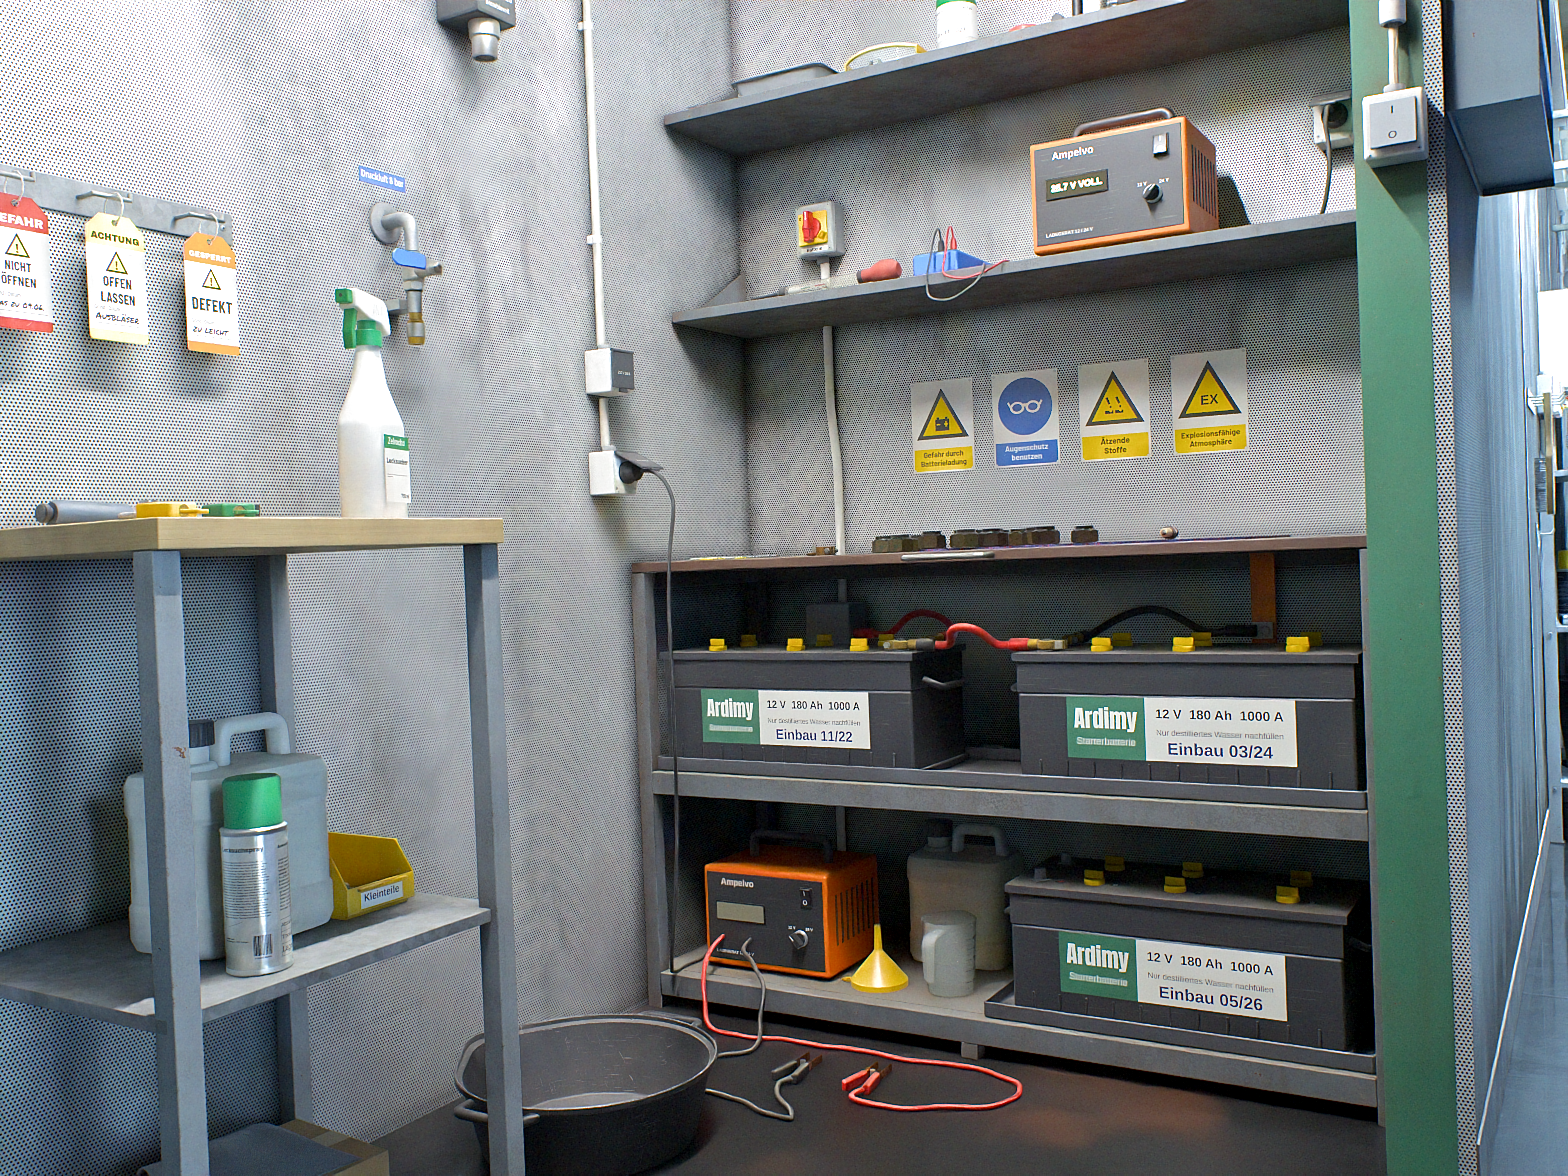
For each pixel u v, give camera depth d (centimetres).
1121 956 212.0
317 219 195.1
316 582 193.3
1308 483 234.1
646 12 264.1
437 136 215.7
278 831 142.2
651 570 251.5
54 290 161.7
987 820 266.2
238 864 140.2
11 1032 155.2
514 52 231.6
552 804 235.0
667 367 267.1
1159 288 245.8
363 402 159.9
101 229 163.2
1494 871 200.4
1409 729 167.6
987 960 245.5
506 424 227.6
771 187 286.0
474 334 221.7
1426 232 164.7
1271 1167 180.0
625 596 253.9
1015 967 221.0
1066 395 255.2
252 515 144.9
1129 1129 193.4
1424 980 167.7
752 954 250.8
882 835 278.0
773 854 262.0
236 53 184.2
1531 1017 231.1
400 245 208.5
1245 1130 191.6
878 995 235.5
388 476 160.8
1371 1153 182.9
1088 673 213.1
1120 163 222.9
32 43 160.1
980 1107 201.7
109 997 135.6
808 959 244.7
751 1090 212.9
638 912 254.8
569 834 238.6
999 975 243.9
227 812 141.1
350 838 175.1
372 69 204.6
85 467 164.4
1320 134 226.0
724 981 246.7
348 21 200.9
